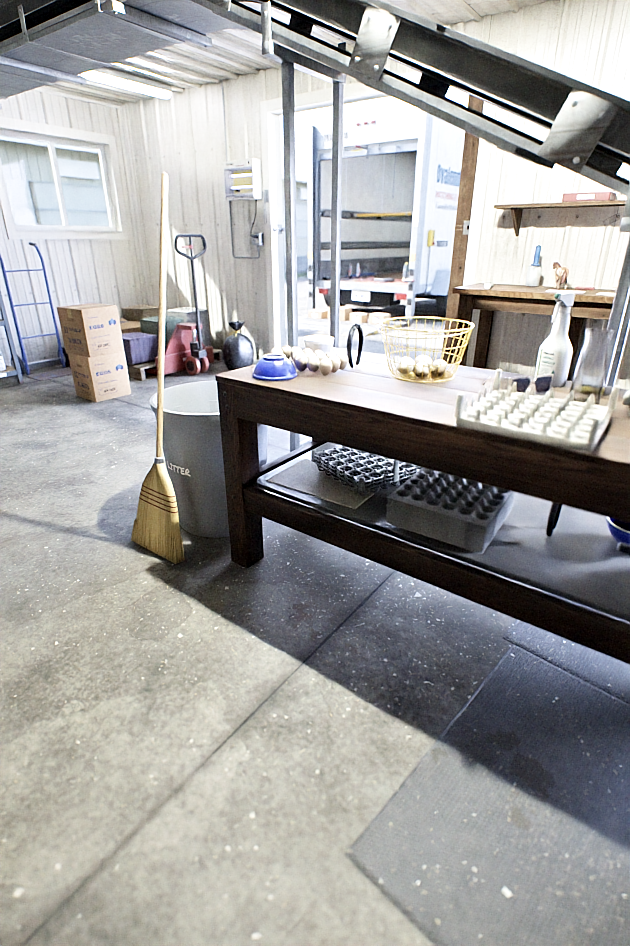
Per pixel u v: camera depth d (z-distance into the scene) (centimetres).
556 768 122.4
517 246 336.0
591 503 111.1
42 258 455.9
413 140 666.7
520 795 116.5
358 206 873.9
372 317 727.8
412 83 154.2
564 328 151.5
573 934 93.2
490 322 356.3
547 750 126.8
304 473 189.6
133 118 502.0
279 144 428.7
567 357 153.0
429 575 145.4
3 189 440.8
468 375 170.4
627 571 134.6
